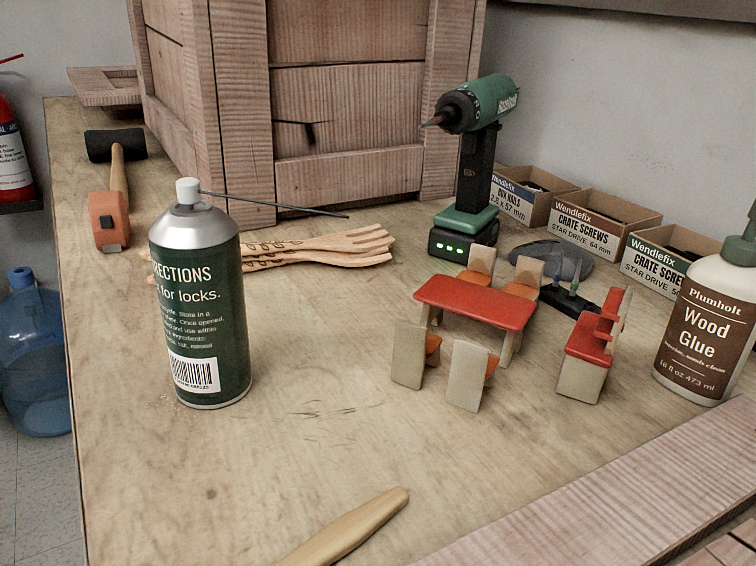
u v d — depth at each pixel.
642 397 0.498
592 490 0.381
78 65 1.521
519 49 1.015
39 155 1.574
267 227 0.793
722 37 0.705
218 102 0.683
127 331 0.557
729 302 0.443
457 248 0.703
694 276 0.462
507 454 0.432
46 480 1.486
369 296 0.635
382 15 0.751
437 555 0.334
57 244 0.723
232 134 0.708
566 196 0.805
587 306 0.598
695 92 0.749
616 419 0.472
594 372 0.464
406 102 0.829
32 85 1.492
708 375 0.474
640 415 0.477
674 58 0.765
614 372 0.529
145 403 0.467
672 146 0.793
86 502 0.380
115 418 0.450
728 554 0.342
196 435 0.437
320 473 0.409
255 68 0.685
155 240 0.395
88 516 0.370
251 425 0.449
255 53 0.677
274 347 0.543
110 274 0.657
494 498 0.395
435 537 0.366
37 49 1.462
